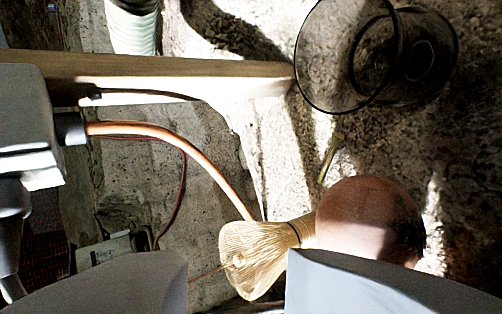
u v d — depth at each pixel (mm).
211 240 1038
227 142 1135
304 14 226
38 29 2484
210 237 1039
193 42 269
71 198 3108
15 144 124
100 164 935
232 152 1129
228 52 280
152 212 996
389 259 157
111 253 959
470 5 154
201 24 248
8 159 123
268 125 329
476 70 156
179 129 1073
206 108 1147
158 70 192
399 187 178
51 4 1766
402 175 202
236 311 177
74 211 3075
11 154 124
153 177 994
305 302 69
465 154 167
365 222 160
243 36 259
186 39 268
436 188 184
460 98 165
